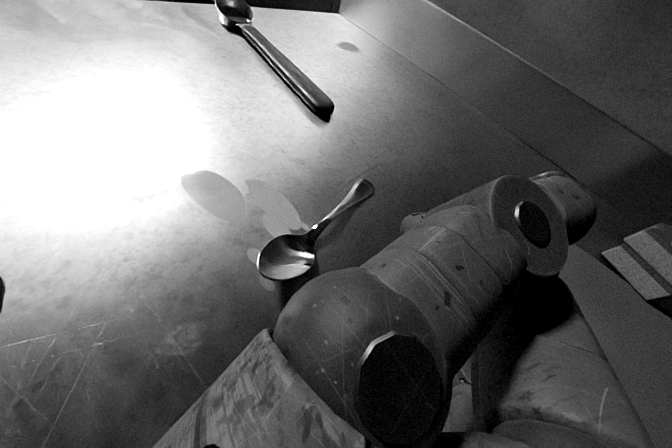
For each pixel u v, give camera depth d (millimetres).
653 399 178
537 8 364
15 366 89
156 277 122
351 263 166
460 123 390
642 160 356
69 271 112
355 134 263
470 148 344
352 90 327
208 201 157
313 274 152
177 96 207
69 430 84
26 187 126
